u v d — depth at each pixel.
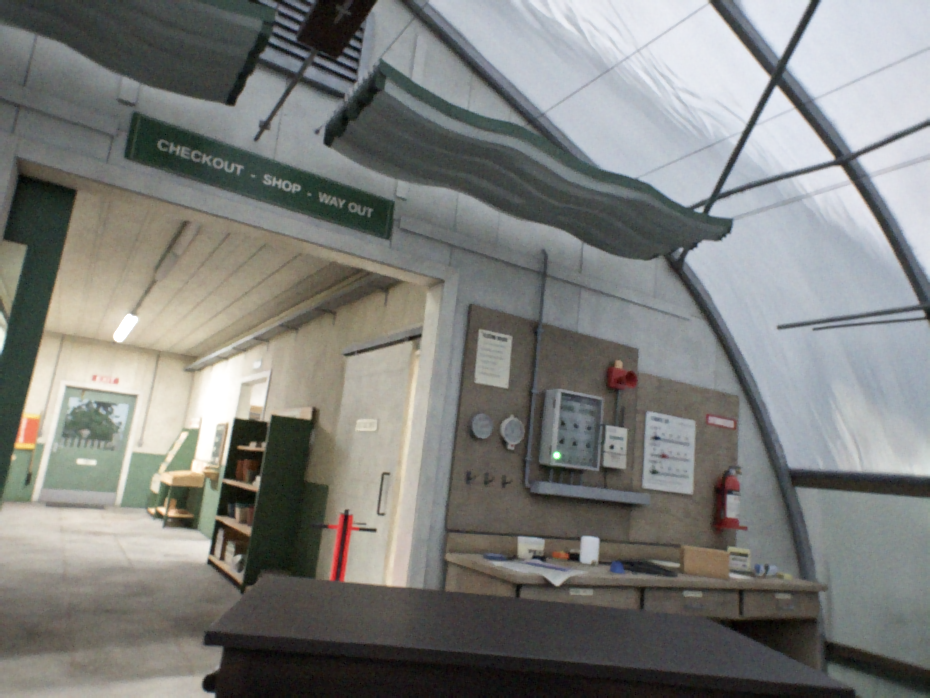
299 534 6.151
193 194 2.716
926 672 4.035
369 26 3.201
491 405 3.371
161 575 6.366
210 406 11.100
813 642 3.706
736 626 4.106
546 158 2.830
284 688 1.258
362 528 3.237
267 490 6.091
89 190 2.637
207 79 2.498
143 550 7.707
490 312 3.430
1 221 2.383
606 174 2.999
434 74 3.426
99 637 4.231
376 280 5.232
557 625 1.612
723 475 4.143
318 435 6.240
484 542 3.236
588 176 2.948
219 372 11.014
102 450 12.355
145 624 4.624
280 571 5.907
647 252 3.753
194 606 5.272
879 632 4.258
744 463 4.413
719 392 4.328
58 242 2.613
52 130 2.491
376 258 3.123
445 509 3.189
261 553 6.006
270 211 2.890
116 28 2.254
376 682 1.279
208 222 2.844
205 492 10.076
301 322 7.187
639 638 1.578
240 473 7.277
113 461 12.432
